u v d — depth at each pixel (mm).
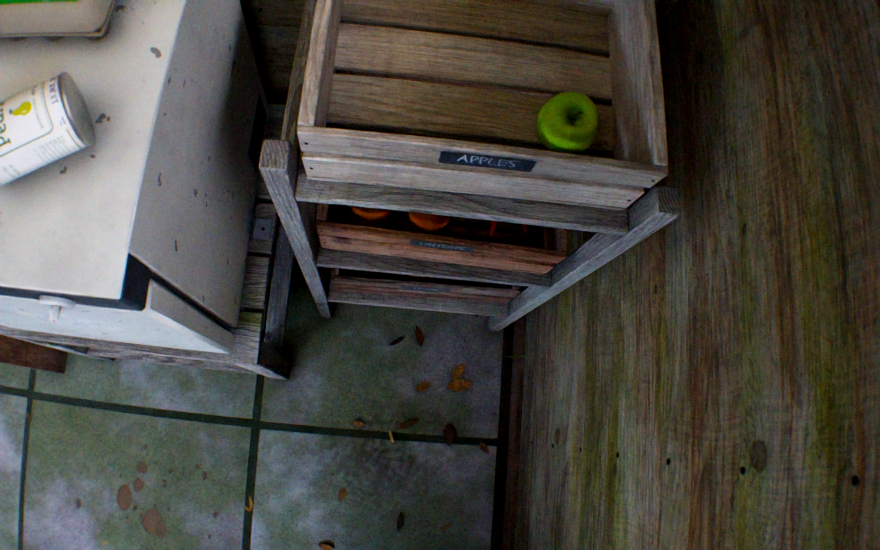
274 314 1432
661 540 760
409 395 1614
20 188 553
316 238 1058
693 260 776
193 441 1511
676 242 823
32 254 542
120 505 1445
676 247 822
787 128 592
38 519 1400
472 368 1652
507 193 740
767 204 620
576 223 762
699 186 777
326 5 636
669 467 771
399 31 775
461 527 1558
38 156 517
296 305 1623
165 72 601
